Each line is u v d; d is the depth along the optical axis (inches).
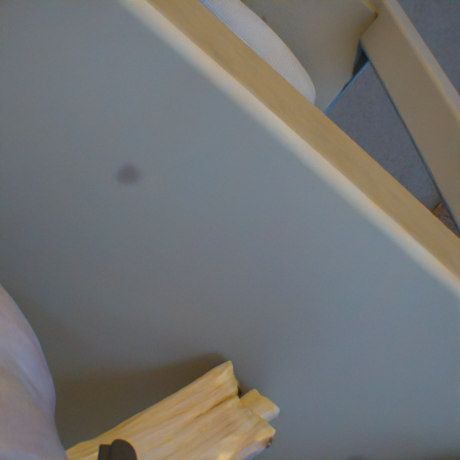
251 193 4.64
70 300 4.77
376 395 5.17
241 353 4.99
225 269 4.79
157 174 4.56
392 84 20.75
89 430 5.09
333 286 4.88
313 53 23.05
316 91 23.43
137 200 4.60
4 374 3.30
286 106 4.75
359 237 4.79
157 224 4.66
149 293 4.80
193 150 4.53
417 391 5.19
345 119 38.66
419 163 39.71
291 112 4.74
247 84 4.51
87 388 4.98
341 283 4.88
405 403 5.21
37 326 4.81
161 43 4.32
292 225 4.73
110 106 4.41
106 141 4.47
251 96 4.49
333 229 4.76
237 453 4.59
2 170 4.48
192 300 4.84
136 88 4.39
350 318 4.97
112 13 4.24
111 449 3.72
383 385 5.15
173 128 4.48
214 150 4.54
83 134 4.45
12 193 4.53
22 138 4.43
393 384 5.16
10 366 3.43
